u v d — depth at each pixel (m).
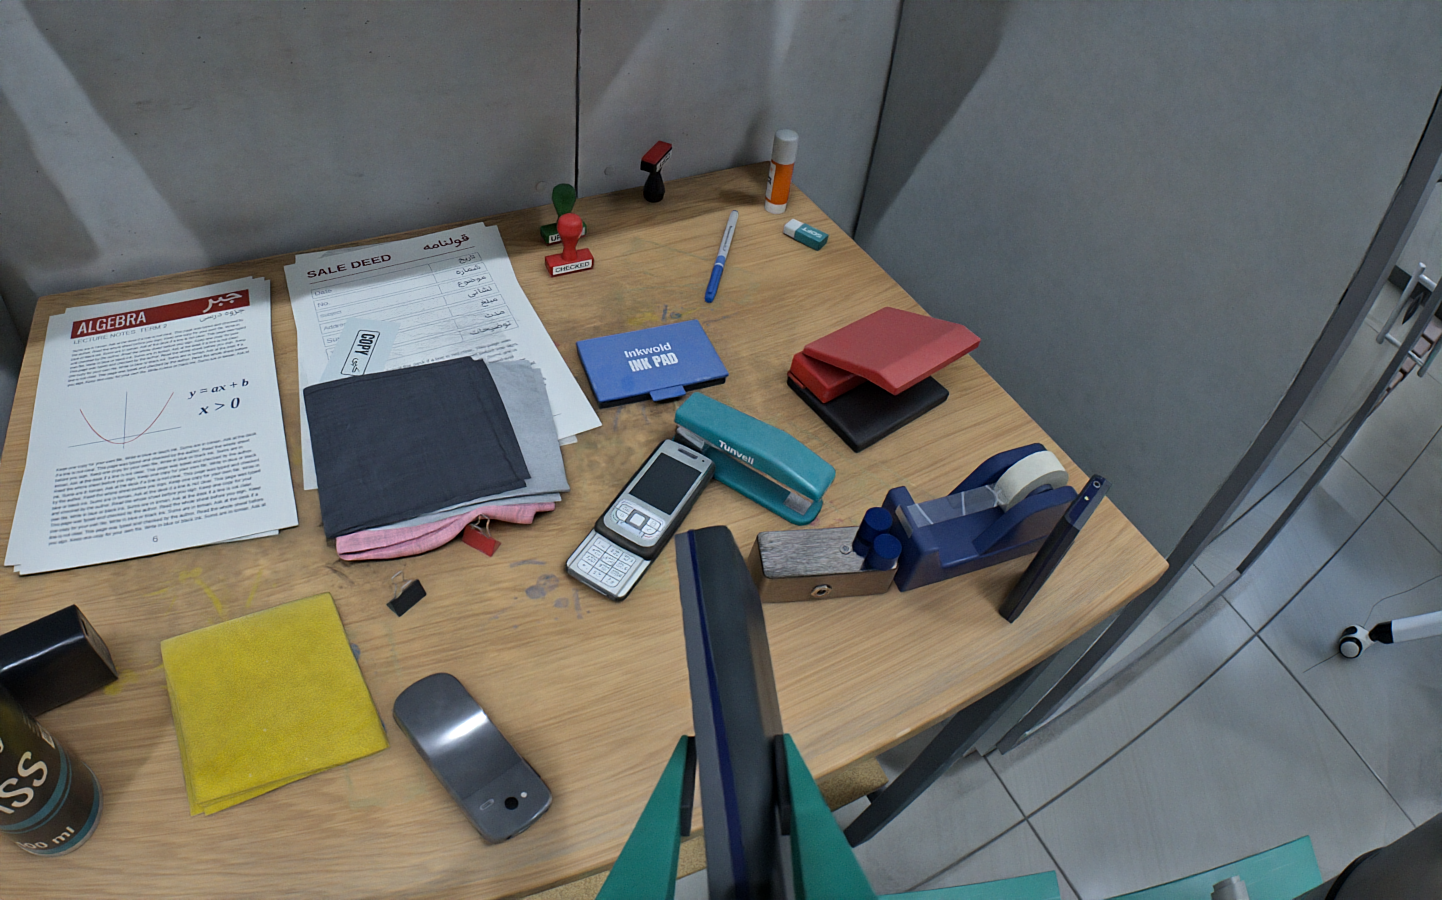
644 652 0.465
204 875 0.338
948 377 0.653
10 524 0.531
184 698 0.426
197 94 0.732
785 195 0.860
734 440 0.554
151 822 0.360
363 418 0.618
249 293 0.765
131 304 0.749
